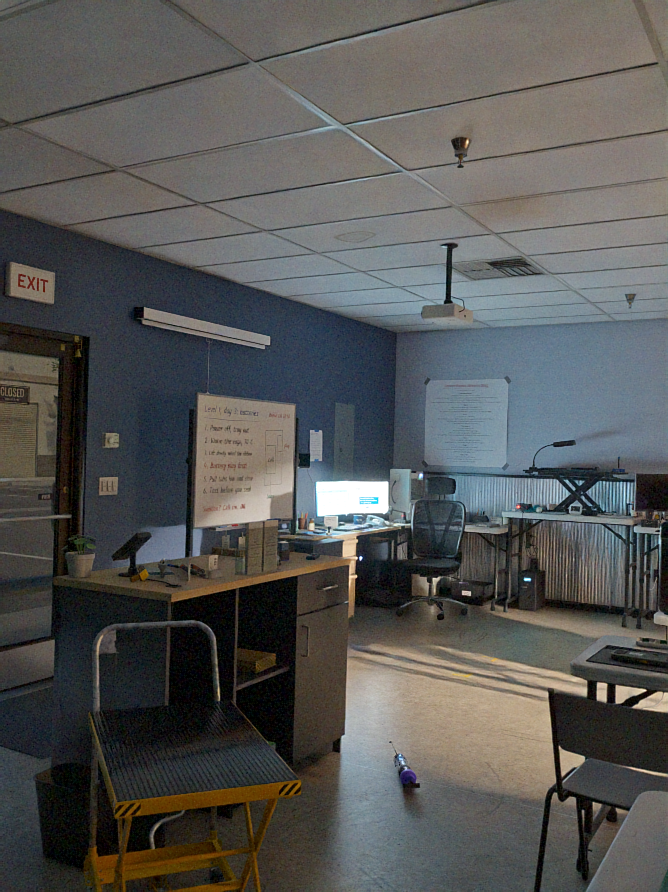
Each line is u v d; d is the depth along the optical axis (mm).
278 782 2091
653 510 7394
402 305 7464
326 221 4801
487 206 4425
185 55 2810
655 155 3606
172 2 2473
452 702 4948
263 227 4968
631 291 6560
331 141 3556
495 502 8514
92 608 3146
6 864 2900
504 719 4654
